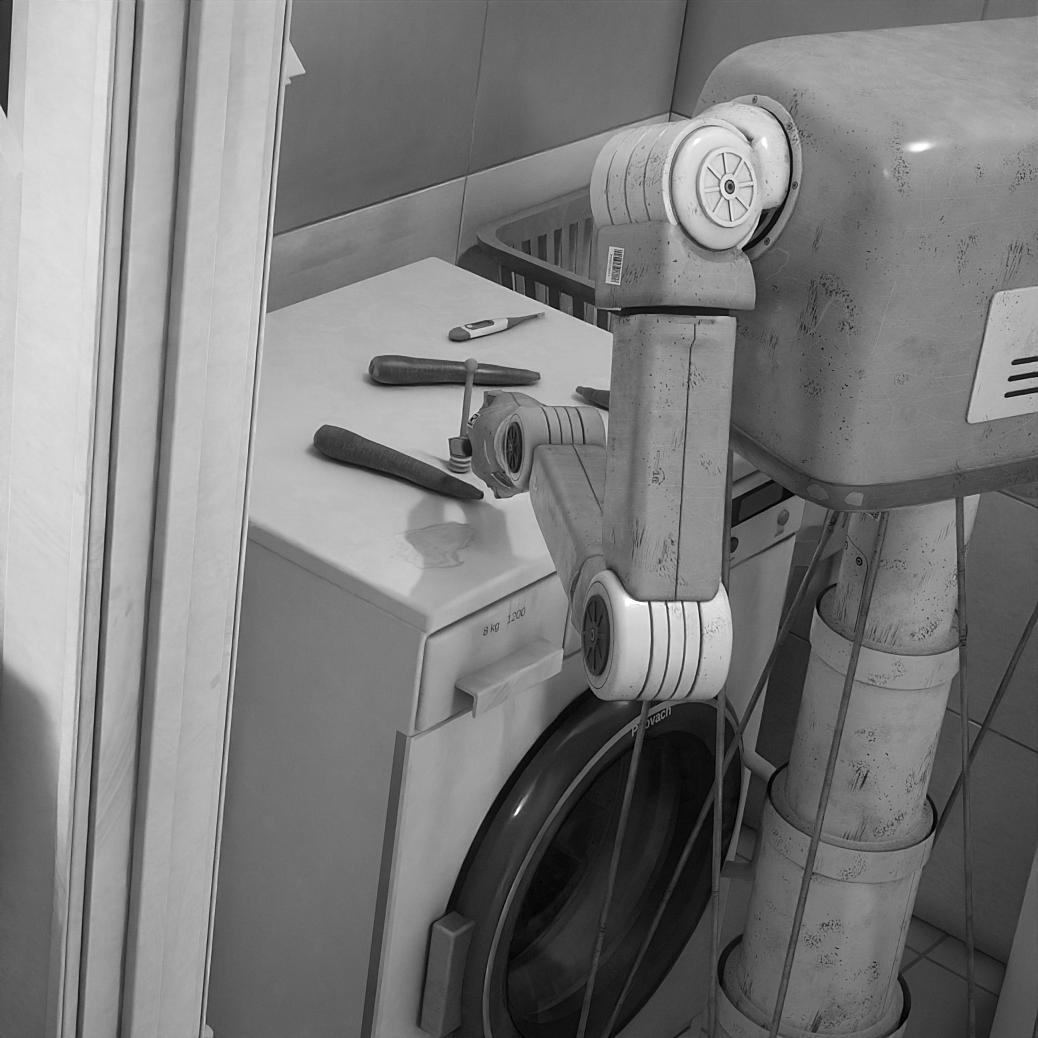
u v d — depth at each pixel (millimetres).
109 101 1380
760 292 1920
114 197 1409
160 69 1394
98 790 1583
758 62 1941
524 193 3100
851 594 2159
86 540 1496
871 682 2156
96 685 1554
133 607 1544
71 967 1635
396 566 2290
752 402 1963
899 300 1858
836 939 2259
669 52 3230
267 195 1507
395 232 2933
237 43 1434
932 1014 3218
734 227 1852
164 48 1391
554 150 3116
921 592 2132
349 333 2712
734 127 1866
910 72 1933
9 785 1614
